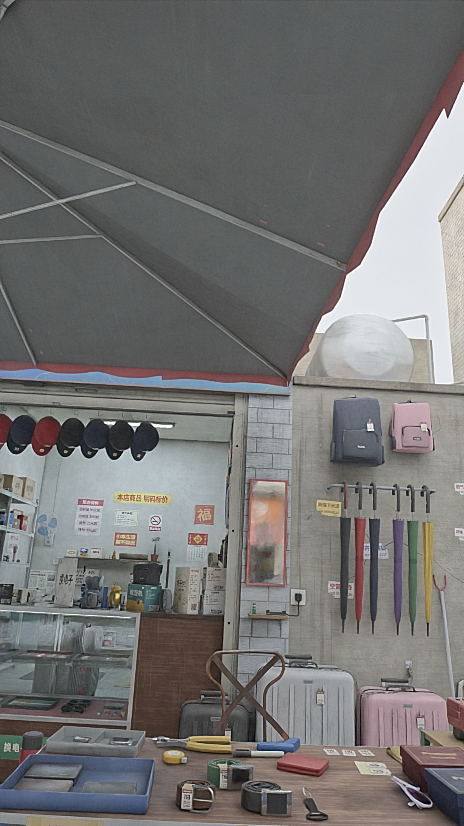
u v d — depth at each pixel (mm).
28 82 1479
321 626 3044
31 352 3084
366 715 2655
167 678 3044
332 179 1365
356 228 1528
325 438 3372
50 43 1299
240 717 2653
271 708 2595
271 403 3427
